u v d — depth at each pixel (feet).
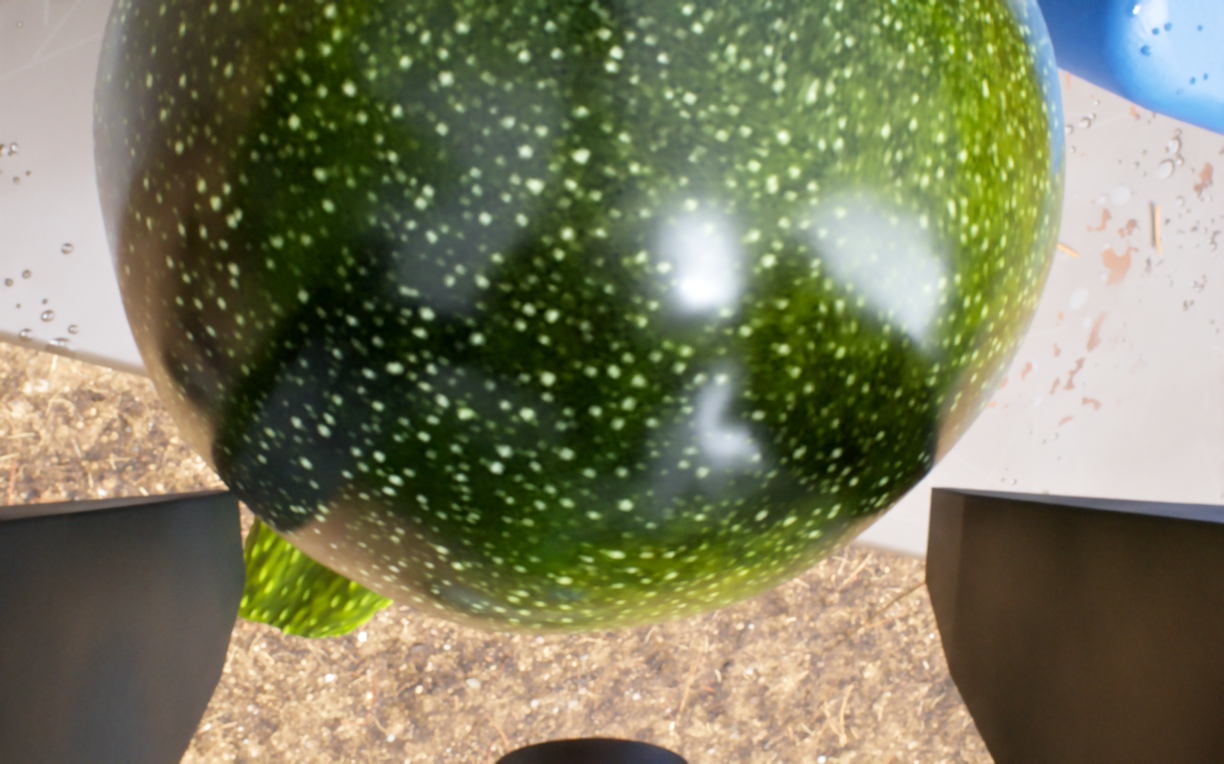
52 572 0.420
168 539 0.498
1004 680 0.503
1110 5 0.839
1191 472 1.416
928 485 1.298
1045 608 0.471
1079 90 1.209
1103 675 0.435
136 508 0.473
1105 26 0.845
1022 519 0.486
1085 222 1.260
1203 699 0.381
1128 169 1.257
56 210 0.956
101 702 0.451
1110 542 0.429
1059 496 0.503
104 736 0.453
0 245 0.950
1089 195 1.251
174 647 0.504
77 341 0.991
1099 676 0.437
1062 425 1.331
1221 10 0.848
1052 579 0.466
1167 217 1.291
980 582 0.520
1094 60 0.866
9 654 0.396
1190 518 0.387
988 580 0.513
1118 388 1.340
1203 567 0.380
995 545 0.507
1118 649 0.426
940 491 0.567
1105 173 1.249
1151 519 0.405
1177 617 0.393
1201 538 0.381
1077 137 1.225
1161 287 1.317
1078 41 0.869
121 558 0.463
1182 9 0.837
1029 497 0.500
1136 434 1.369
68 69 0.927
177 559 0.505
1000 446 1.312
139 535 0.476
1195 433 1.399
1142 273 1.303
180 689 0.510
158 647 0.492
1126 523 0.419
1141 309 1.317
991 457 1.313
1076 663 0.451
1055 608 0.464
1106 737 0.433
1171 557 0.396
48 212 0.954
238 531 0.578
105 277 0.983
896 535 1.305
